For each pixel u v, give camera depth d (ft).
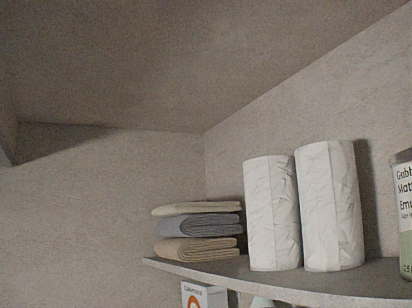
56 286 3.083
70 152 3.508
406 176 1.089
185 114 3.552
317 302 1.181
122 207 3.634
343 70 2.193
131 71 2.493
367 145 1.991
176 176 4.022
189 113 3.529
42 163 3.335
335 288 1.204
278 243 1.937
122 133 3.839
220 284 1.916
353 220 1.670
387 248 1.771
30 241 3.080
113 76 2.547
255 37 2.123
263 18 1.906
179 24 1.933
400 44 1.721
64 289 3.114
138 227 3.660
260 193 2.039
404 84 1.715
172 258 3.004
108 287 3.336
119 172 3.714
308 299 1.230
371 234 1.904
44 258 3.104
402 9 1.669
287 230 1.957
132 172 3.784
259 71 2.633
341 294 1.084
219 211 2.999
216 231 2.933
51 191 3.314
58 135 3.486
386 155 1.845
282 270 1.897
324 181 1.729
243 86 2.915
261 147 3.115
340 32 2.046
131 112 3.376
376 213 1.886
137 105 3.200
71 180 3.443
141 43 2.112
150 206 3.785
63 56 2.149
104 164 3.656
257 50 2.296
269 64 2.517
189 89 2.915
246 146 3.357
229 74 2.665
